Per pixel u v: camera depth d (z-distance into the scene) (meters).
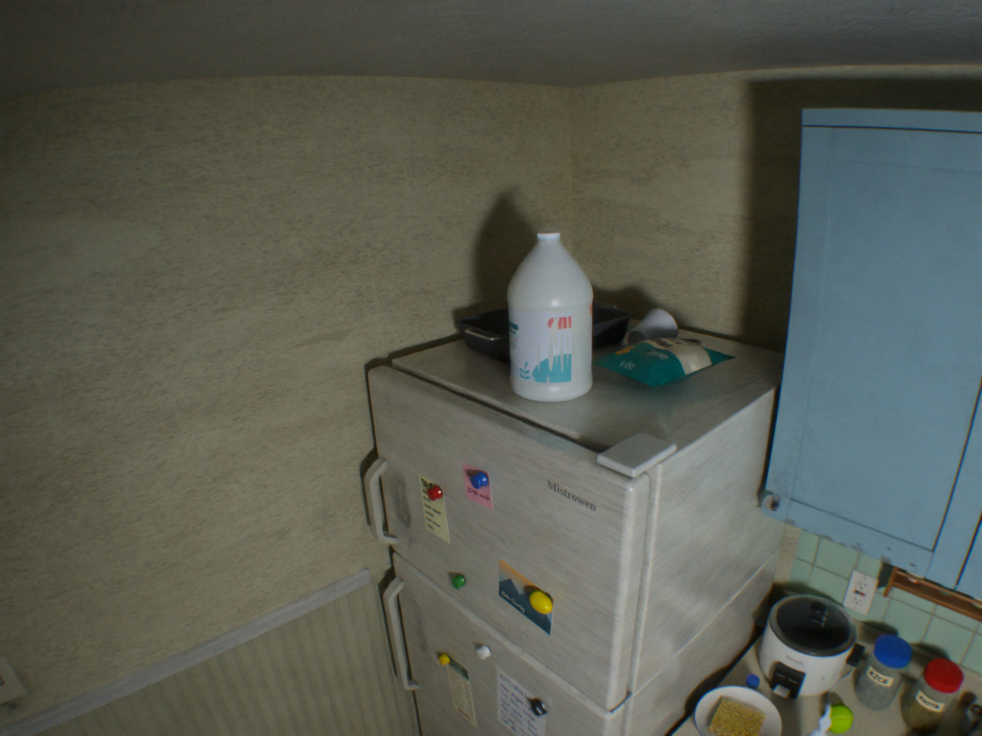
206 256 1.073
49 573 0.985
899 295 0.825
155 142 0.954
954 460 0.809
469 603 1.226
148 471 1.088
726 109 1.256
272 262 1.166
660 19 0.764
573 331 1.013
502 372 1.221
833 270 0.902
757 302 1.340
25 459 0.923
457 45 0.939
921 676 1.080
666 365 1.060
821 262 0.907
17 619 0.952
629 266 1.605
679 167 1.398
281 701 1.428
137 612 1.124
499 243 1.552
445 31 0.828
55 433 0.952
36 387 0.914
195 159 1.010
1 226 0.817
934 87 0.904
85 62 0.693
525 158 1.539
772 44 0.886
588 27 0.826
